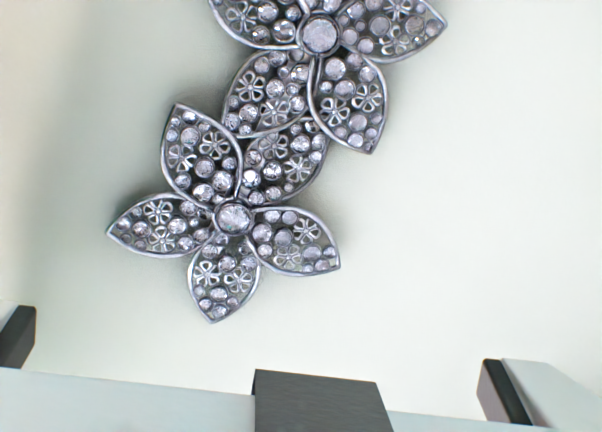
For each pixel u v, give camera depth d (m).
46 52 0.192
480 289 0.221
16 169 0.202
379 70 0.191
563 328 0.227
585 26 0.196
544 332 0.227
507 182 0.210
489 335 0.227
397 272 0.218
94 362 0.223
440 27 0.188
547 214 0.214
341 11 0.185
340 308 0.221
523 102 0.203
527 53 0.198
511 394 0.092
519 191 0.211
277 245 0.205
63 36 0.190
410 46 0.196
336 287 0.218
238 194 0.200
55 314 0.217
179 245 0.205
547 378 0.094
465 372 0.231
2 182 0.203
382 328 0.224
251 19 0.185
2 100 0.195
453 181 0.209
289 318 0.221
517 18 0.195
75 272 0.213
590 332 0.228
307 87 0.191
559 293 0.223
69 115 0.197
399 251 0.216
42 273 0.212
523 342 0.228
